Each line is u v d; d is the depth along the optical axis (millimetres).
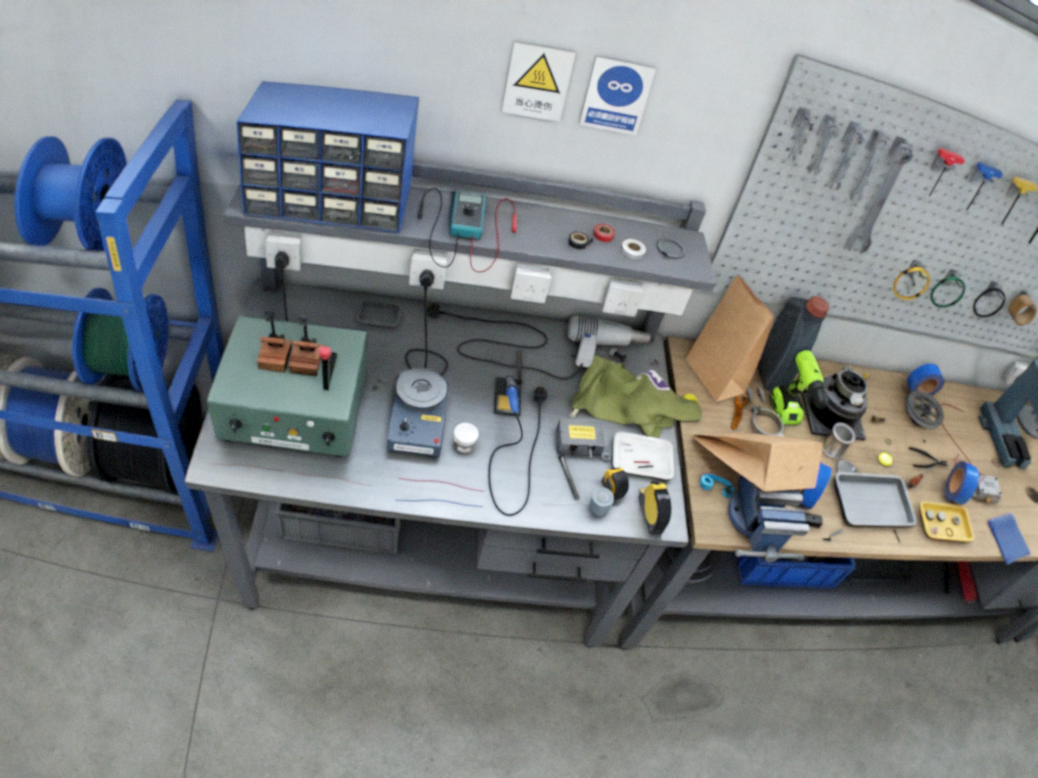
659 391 2186
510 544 1989
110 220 1464
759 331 2066
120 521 2441
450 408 2064
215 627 2349
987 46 1573
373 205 1748
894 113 1742
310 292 2258
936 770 2370
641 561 2053
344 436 1814
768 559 1843
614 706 2429
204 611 2377
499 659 2478
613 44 1686
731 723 2441
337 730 2212
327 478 1849
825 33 1620
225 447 1849
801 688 2563
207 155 1915
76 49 1626
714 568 2604
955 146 1794
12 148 1838
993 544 2069
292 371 1821
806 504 1991
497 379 2151
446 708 2331
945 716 2533
